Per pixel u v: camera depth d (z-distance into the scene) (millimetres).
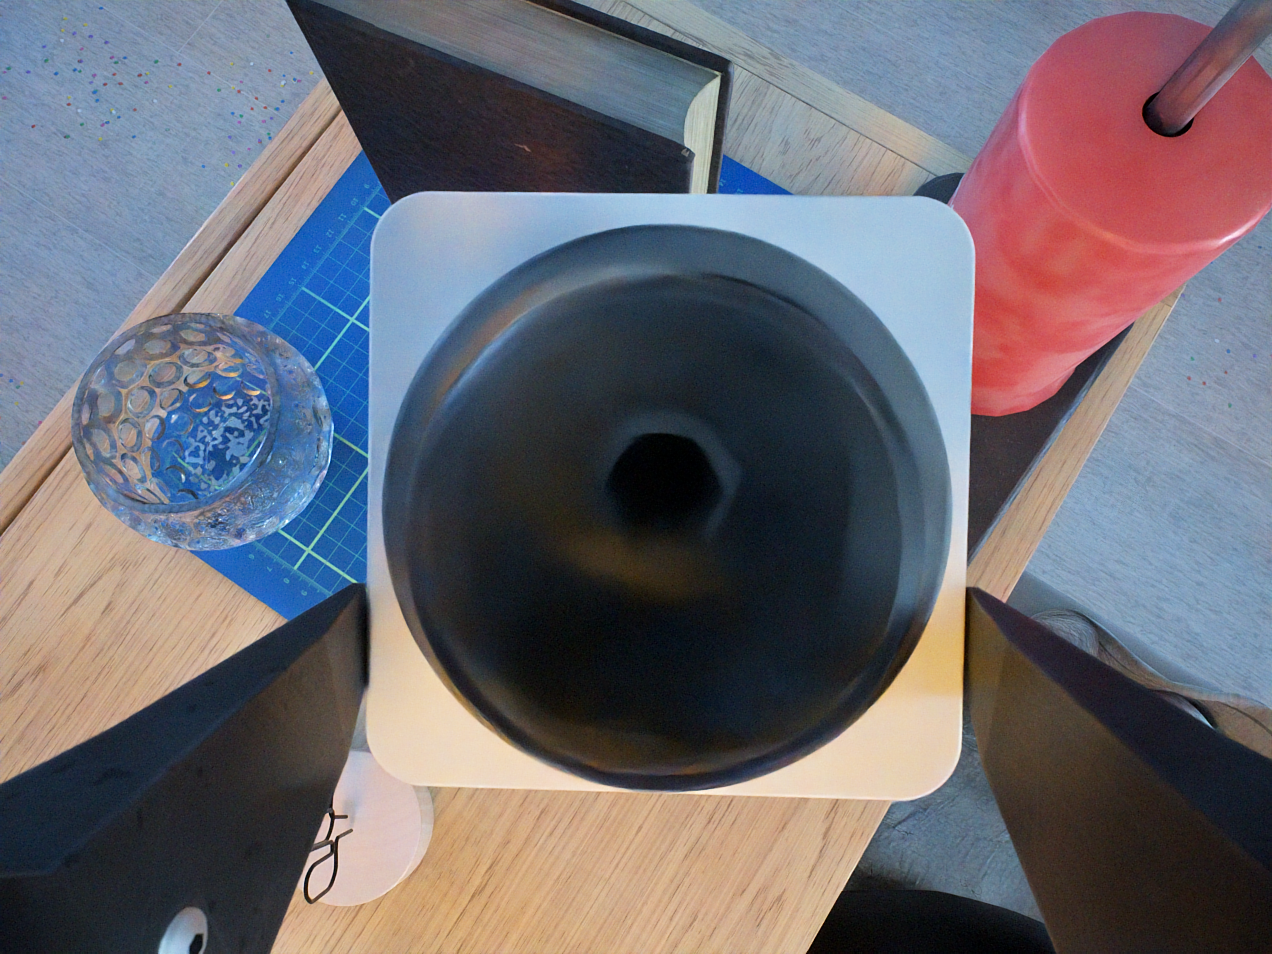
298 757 106
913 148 489
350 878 394
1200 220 284
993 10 1490
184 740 88
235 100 1472
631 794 422
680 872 415
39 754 429
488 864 416
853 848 416
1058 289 320
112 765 85
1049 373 392
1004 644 109
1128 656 802
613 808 421
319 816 112
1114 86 290
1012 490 425
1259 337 1368
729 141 491
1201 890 78
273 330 469
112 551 448
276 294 473
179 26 1502
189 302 475
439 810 421
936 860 815
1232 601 1287
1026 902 807
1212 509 1315
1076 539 1308
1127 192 285
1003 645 109
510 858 417
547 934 410
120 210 1434
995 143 316
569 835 418
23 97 1478
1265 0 235
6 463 1351
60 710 433
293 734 105
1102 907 92
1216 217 284
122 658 438
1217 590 1290
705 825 419
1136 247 285
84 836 75
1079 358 379
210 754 90
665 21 507
